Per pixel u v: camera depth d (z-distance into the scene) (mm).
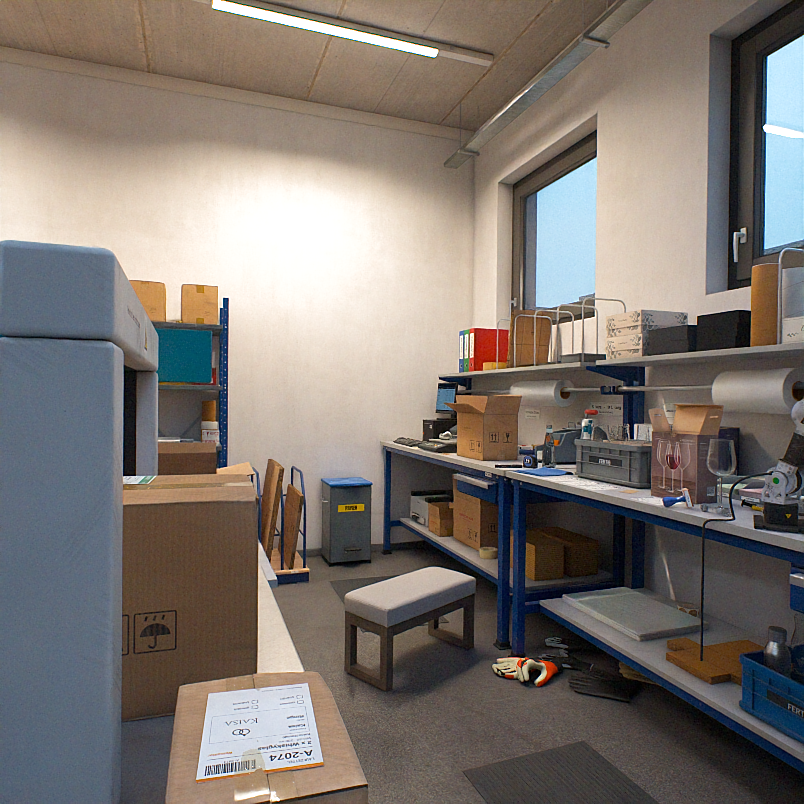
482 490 3102
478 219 4919
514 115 3957
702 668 2052
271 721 568
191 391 4263
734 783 1904
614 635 2400
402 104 4541
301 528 4544
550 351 3808
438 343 4909
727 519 1674
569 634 3102
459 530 3966
